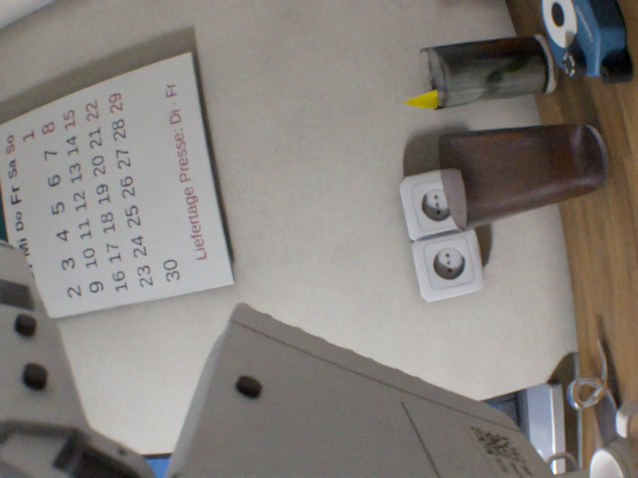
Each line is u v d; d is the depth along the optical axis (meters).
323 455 0.067
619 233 0.439
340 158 0.603
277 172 0.607
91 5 0.601
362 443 0.076
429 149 0.598
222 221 0.613
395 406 0.097
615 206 0.437
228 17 0.596
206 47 0.600
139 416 0.634
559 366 0.608
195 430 0.059
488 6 0.583
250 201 0.610
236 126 0.605
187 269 0.604
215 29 0.598
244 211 0.611
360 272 0.610
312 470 0.062
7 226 0.612
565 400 0.611
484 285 0.606
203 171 0.596
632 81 0.348
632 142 0.377
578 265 0.557
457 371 0.613
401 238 0.606
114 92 0.594
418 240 0.586
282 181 0.607
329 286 0.613
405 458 0.077
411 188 0.582
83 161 0.601
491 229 0.601
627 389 0.458
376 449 0.076
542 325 0.606
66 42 0.606
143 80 0.592
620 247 0.441
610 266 0.471
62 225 0.608
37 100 0.612
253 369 0.084
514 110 0.591
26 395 0.055
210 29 0.598
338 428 0.078
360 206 0.606
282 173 0.607
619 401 0.479
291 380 0.088
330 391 0.091
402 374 0.119
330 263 0.611
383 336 0.614
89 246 0.608
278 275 0.614
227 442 0.060
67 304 0.614
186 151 0.596
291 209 0.609
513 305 0.606
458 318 0.609
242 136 0.605
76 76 0.608
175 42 0.601
